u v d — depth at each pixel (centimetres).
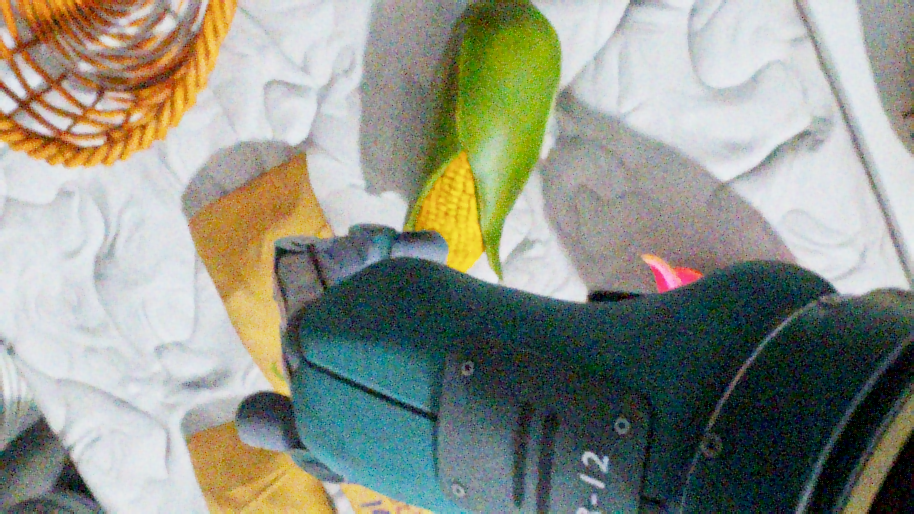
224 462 50.8
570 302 16.5
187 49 45.7
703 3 42.4
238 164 48.0
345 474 18.8
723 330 14.0
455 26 40.4
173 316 51.2
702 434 12.8
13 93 44.1
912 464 10.8
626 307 15.5
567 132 45.2
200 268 49.8
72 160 42.2
